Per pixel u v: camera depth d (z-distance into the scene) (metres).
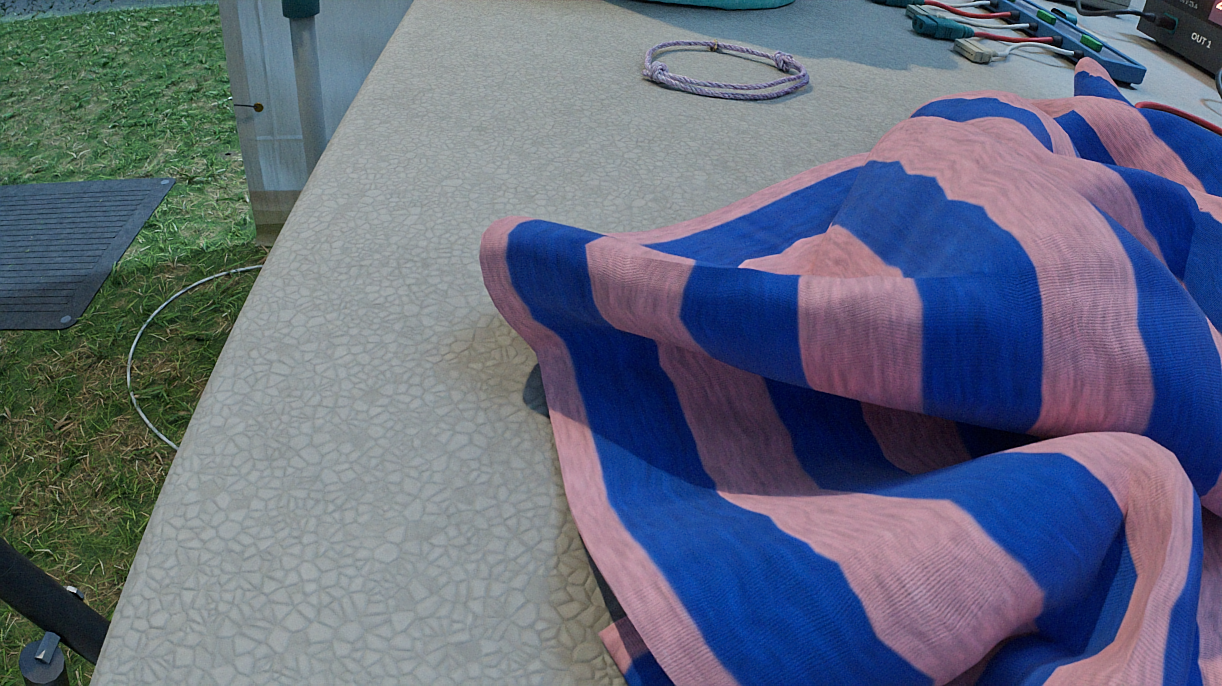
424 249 0.172
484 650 0.097
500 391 0.138
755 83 0.286
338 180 0.195
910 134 0.155
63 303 1.240
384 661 0.094
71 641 0.273
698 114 0.253
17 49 2.423
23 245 1.373
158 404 1.084
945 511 0.086
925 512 0.087
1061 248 0.098
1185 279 0.142
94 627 0.282
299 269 0.162
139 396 1.074
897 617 0.079
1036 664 0.080
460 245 0.175
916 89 0.309
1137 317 0.095
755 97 0.269
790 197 0.204
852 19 0.399
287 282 0.158
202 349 1.174
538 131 0.229
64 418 1.015
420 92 0.248
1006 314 0.096
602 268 0.119
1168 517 0.075
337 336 0.145
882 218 0.140
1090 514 0.081
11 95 2.039
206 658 0.090
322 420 0.127
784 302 0.105
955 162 0.128
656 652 0.085
